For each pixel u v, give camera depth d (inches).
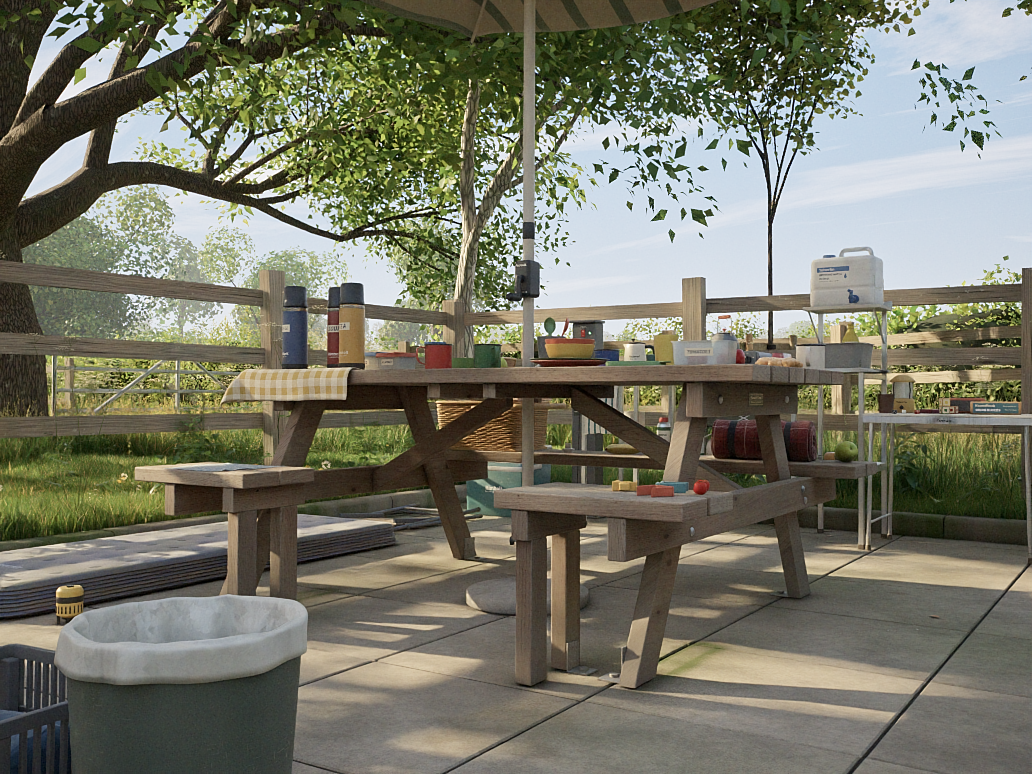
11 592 118.25
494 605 120.39
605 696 87.81
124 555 138.95
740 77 298.93
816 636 110.54
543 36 247.08
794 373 105.02
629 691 89.34
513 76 245.55
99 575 127.12
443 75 270.16
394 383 123.27
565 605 95.45
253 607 58.95
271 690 51.09
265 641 50.07
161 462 302.56
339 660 99.46
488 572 148.85
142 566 132.54
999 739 78.14
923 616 121.07
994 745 76.79
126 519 174.49
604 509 85.02
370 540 169.62
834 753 74.39
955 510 195.87
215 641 48.65
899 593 135.07
